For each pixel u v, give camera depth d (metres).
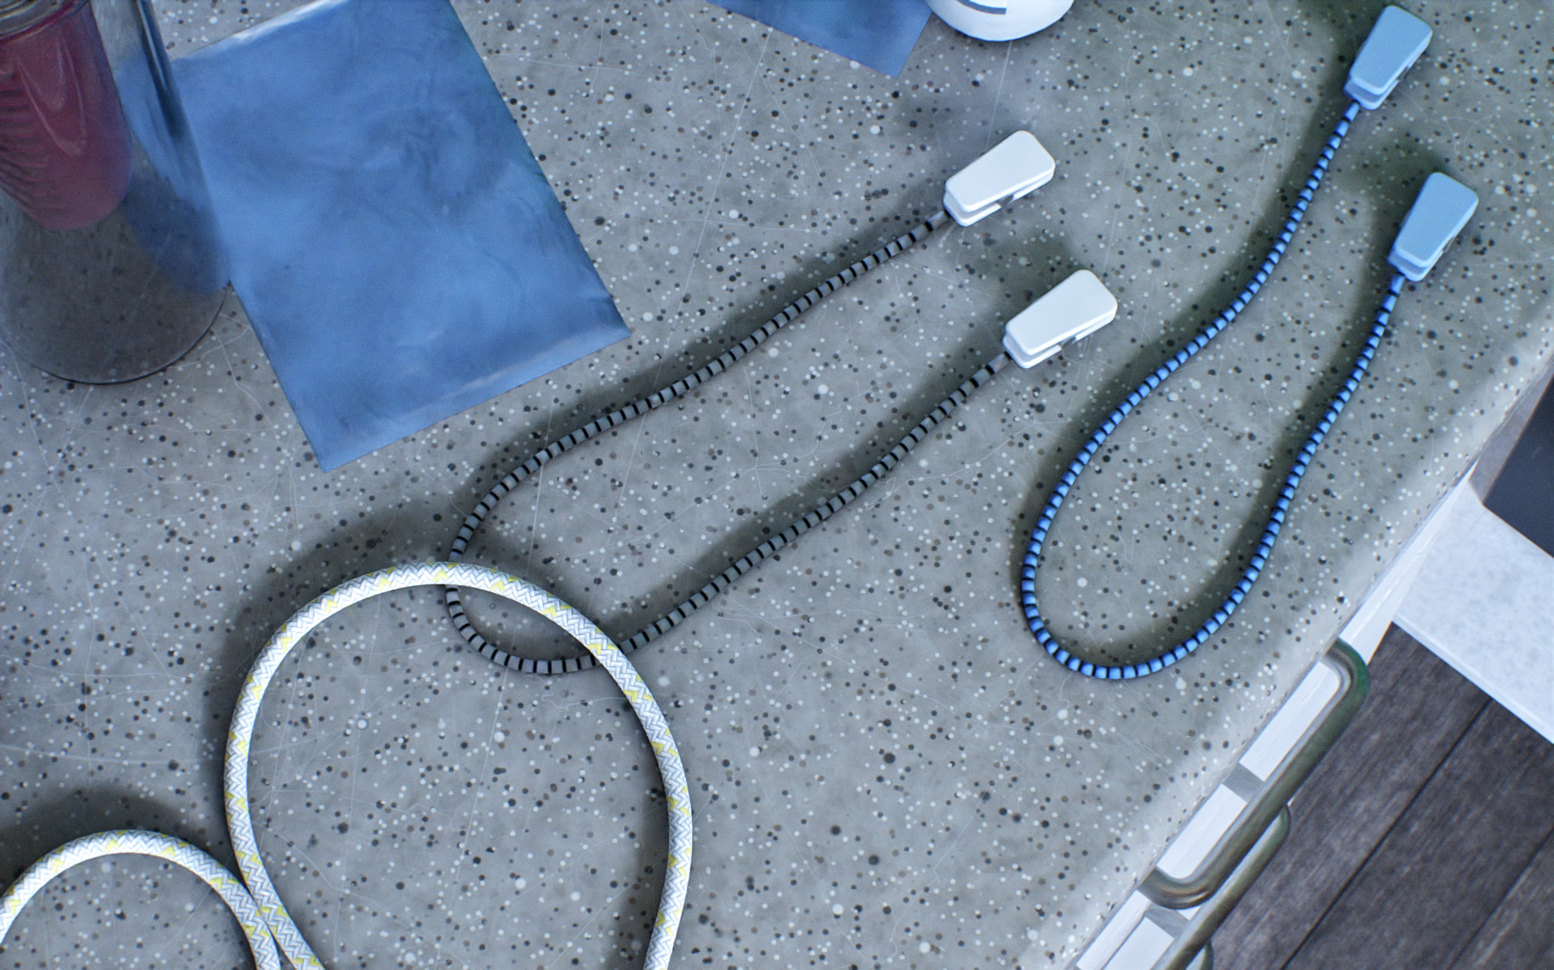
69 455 0.951
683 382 0.955
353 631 0.929
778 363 0.961
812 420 0.954
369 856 0.903
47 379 0.960
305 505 0.944
